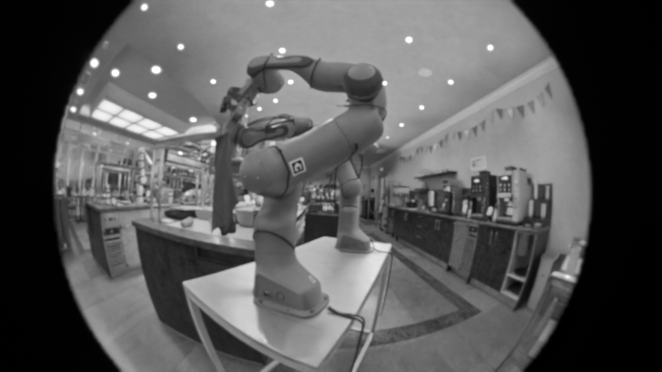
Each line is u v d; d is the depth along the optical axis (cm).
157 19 52.4
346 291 53.2
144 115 293.2
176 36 101.3
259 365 78.3
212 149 130.1
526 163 128.3
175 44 114.7
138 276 125.2
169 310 78.0
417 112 332.7
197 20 92.3
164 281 78.4
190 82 217.8
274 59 50.5
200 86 239.7
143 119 313.7
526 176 114.7
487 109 200.2
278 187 41.0
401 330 122.3
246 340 28.6
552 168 73.3
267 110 381.2
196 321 40.0
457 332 94.2
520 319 54.1
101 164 91.0
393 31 134.0
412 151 542.5
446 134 347.5
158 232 76.9
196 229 96.9
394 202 597.3
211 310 33.8
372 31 141.7
